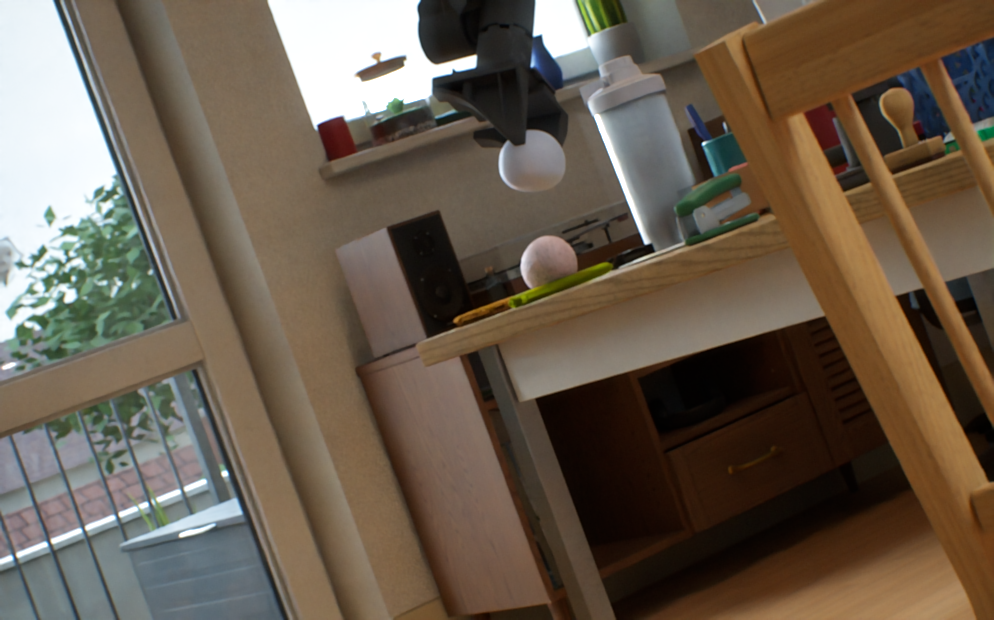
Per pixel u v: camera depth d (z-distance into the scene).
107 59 4.991
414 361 4.788
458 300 4.841
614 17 5.602
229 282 5.073
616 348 2.316
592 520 5.126
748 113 1.357
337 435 4.966
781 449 4.954
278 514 5.009
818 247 1.366
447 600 4.975
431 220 4.845
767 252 2.012
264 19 5.058
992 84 2.298
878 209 1.887
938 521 1.398
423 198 5.190
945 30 1.238
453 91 2.292
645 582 5.302
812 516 5.434
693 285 2.189
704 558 5.401
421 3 2.400
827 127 2.626
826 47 1.304
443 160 5.237
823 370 5.123
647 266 2.152
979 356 1.342
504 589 4.776
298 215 5.014
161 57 5.010
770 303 2.108
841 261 1.364
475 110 2.293
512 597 4.761
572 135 5.440
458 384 4.679
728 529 5.454
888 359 1.371
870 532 4.904
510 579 4.746
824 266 1.369
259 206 4.967
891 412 1.385
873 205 1.890
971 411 5.931
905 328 1.385
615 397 4.918
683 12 5.687
